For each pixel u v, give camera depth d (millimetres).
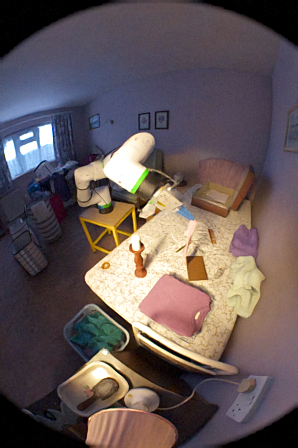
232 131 1228
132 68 911
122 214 1192
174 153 1903
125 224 1984
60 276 1206
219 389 178
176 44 380
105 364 226
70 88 1052
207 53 447
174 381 327
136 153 395
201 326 442
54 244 1593
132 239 547
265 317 304
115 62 688
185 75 988
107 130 2338
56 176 1882
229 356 329
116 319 932
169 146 1877
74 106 2031
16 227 1253
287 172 499
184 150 1783
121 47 401
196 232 1010
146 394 151
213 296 601
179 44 375
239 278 544
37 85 497
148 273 727
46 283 1096
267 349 175
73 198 2427
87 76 868
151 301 519
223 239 945
